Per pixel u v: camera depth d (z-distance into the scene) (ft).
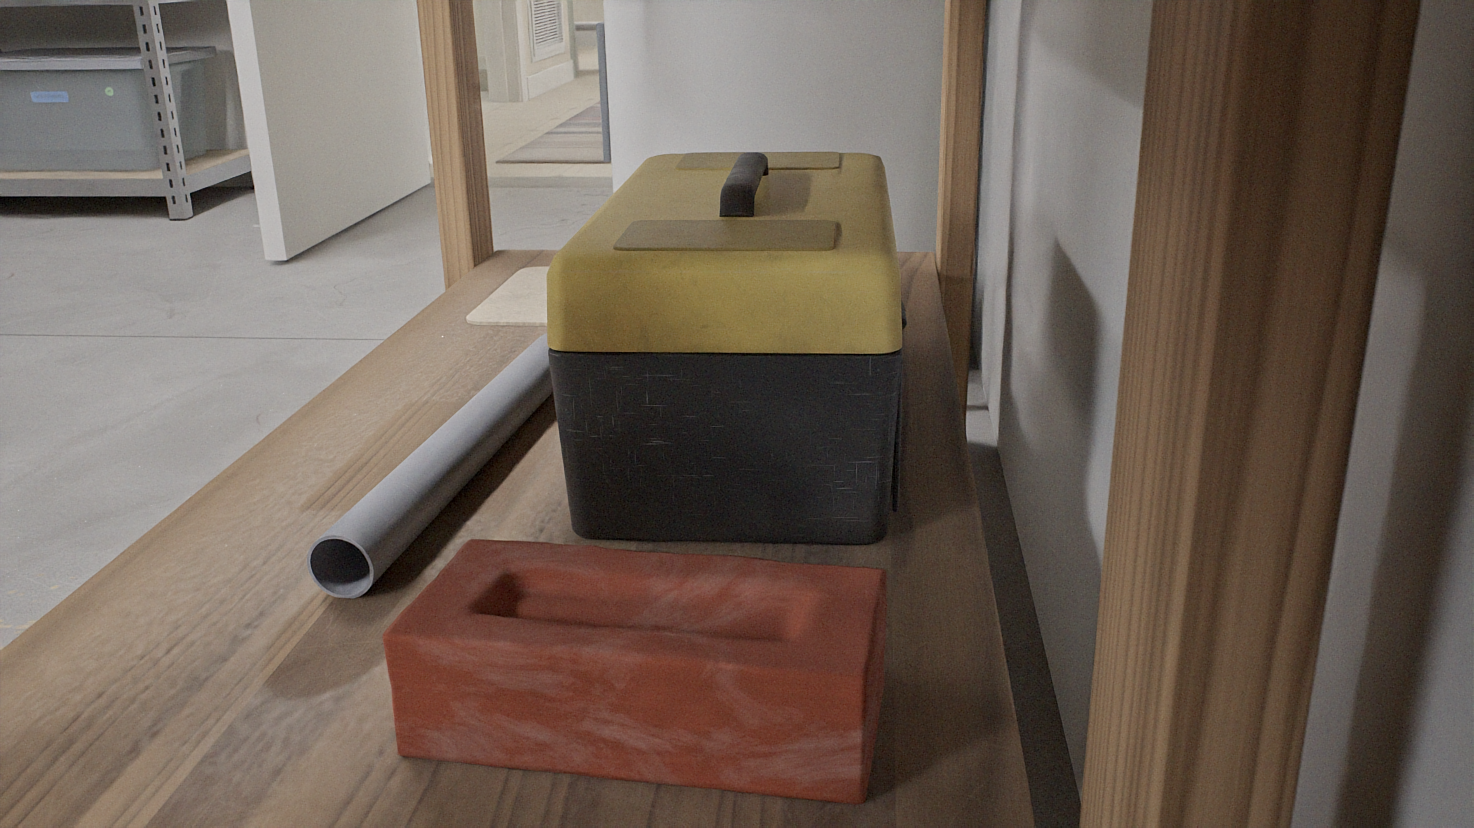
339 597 2.391
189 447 5.295
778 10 5.312
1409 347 1.222
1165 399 1.055
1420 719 1.183
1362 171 0.898
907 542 2.566
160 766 1.903
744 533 2.559
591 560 2.050
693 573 2.001
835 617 1.861
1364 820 1.310
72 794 1.843
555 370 2.465
